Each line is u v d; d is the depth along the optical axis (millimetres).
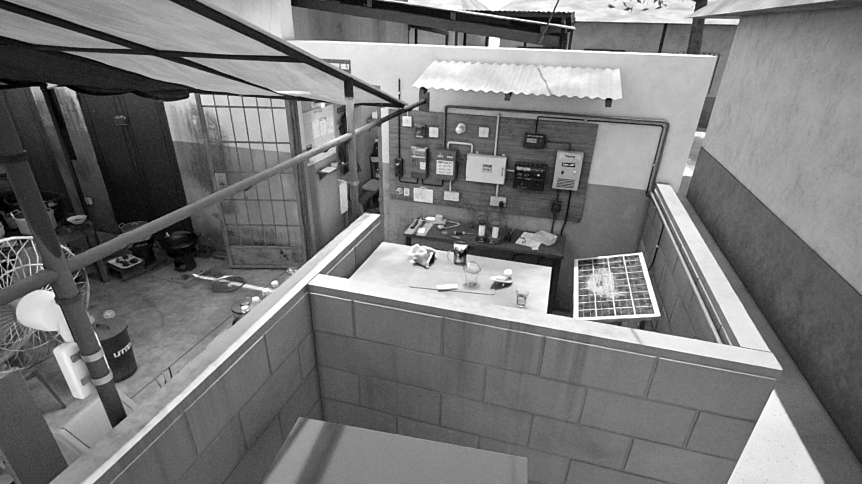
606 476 2225
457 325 2084
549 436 2218
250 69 2526
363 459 1631
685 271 2632
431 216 4640
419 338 2180
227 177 5154
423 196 4552
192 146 5103
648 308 2961
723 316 2085
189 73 2888
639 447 2092
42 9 1760
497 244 4099
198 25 1772
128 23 1790
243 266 5299
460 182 4377
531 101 3891
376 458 1636
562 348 1976
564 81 3446
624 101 3691
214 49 2192
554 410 2139
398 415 2463
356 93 3081
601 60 3611
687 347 1855
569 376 2030
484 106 4019
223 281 5043
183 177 5334
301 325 2240
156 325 4295
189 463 1606
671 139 3715
